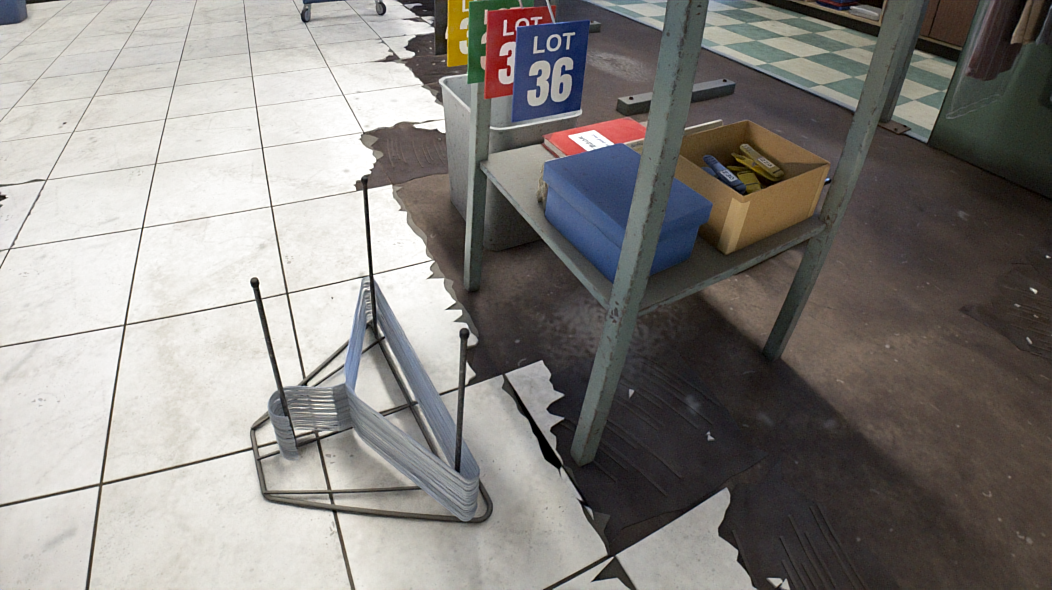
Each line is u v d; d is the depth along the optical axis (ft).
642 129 3.300
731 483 2.163
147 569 1.764
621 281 1.853
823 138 5.513
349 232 4.019
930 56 8.639
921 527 1.839
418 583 1.804
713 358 2.868
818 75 7.487
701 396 2.634
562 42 1.691
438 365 2.872
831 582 1.709
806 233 2.360
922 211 4.125
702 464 2.264
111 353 2.779
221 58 7.754
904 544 1.794
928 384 2.519
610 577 1.820
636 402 2.629
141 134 5.405
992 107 4.642
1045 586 1.545
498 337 3.100
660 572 1.813
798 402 2.519
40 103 6.088
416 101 6.378
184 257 3.637
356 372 2.692
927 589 1.628
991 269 3.383
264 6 10.842
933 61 8.351
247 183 4.608
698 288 2.085
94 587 1.672
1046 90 4.163
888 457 2.161
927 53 8.817
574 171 2.360
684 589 1.744
